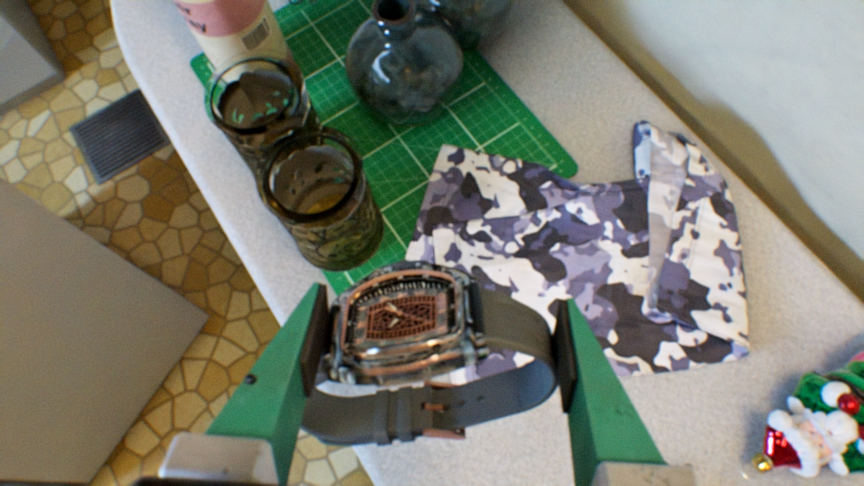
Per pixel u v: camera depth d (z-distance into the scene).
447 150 0.543
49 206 1.582
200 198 1.556
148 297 1.197
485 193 0.526
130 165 1.601
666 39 0.556
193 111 0.584
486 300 0.205
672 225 0.488
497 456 0.455
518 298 0.490
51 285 0.971
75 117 1.674
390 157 0.548
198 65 0.600
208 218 1.535
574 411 0.183
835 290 0.479
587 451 0.165
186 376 1.397
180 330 1.347
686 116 0.593
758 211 0.507
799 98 0.464
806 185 0.508
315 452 1.317
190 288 1.472
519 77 0.570
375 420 0.227
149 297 1.200
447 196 0.528
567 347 0.189
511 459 0.454
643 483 0.145
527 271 0.490
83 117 1.672
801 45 0.436
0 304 0.904
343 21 0.605
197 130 0.576
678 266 0.483
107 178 1.592
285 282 0.516
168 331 1.309
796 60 0.447
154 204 1.560
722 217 0.489
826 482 0.433
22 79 1.631
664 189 0.495
